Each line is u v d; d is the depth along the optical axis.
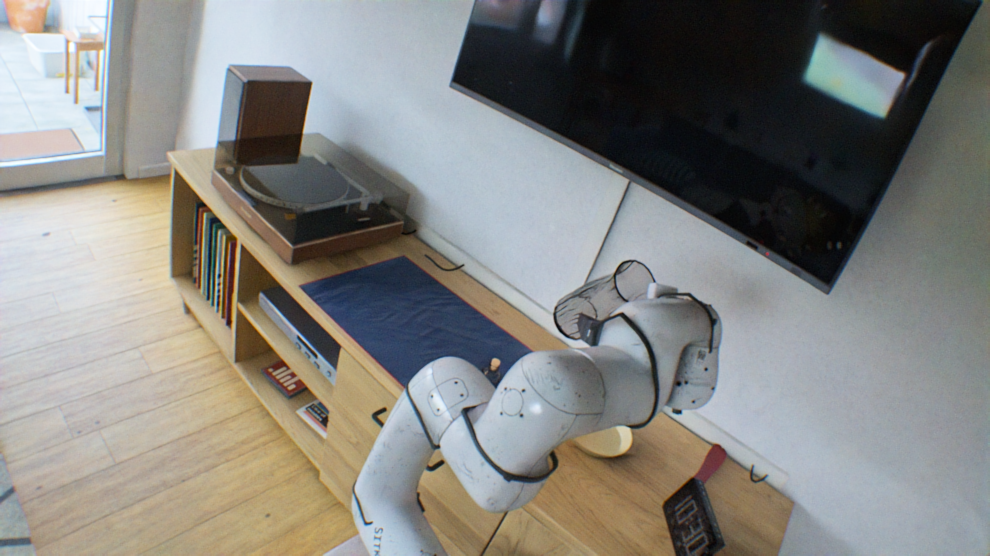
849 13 0.774
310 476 1.438
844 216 0.852
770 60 0.878
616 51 1.052
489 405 0.457
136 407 1.393
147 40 2.163
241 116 1.467
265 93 1.483
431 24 1.399
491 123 1.346
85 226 1.997
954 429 0.821
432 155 1.483
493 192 1.384
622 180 1.151
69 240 1.883
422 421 0.509
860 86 0.791
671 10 0.966
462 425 0.480
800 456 1.023
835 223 0.864
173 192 1.589
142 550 1.051
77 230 1.955
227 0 2.030
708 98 0.963
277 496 1.340
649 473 1.005
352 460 1.175
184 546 1.105
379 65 1.543
